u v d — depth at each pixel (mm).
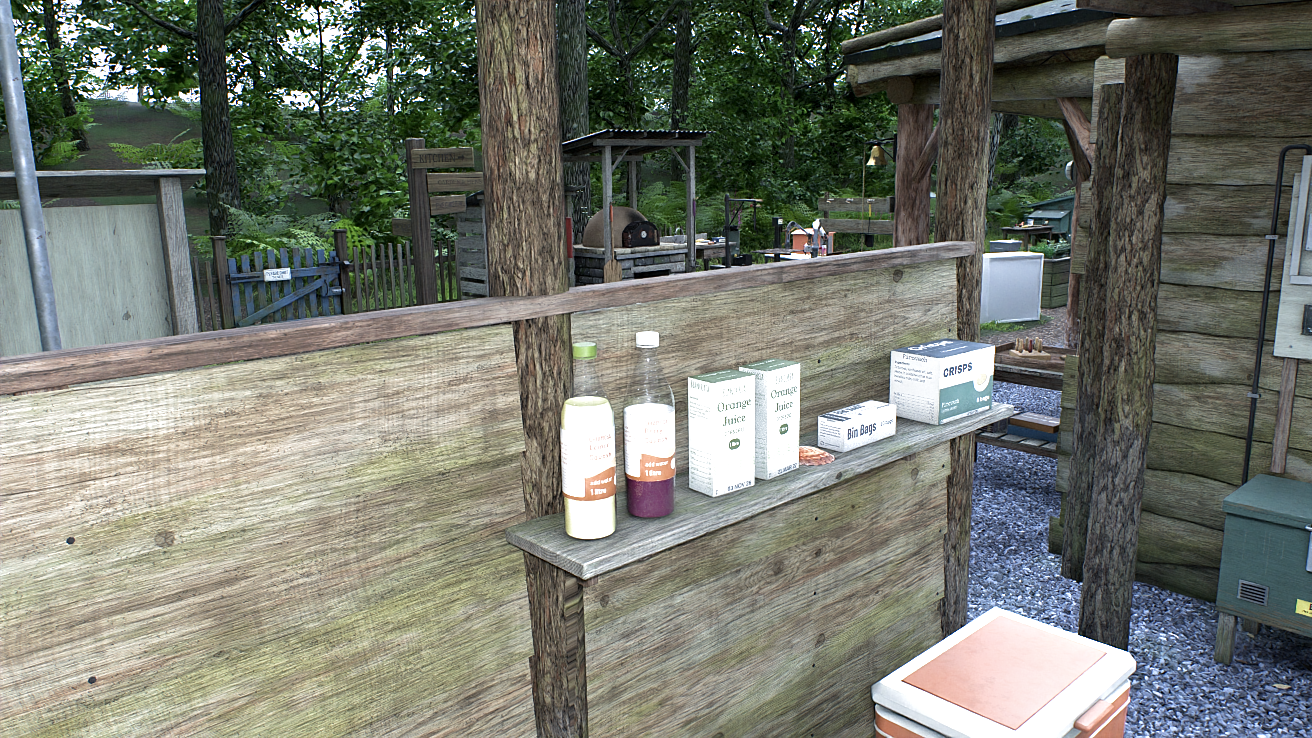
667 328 1618
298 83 38454
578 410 1318
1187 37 2935
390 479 1290
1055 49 4211
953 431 1901
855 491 2066
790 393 1615
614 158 11842
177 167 24044
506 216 1372
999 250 15100
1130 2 2877
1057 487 4276
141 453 1078
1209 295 3706
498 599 1451
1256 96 3486
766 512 1867
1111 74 3849
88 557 1050
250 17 23286
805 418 1911
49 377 974
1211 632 3666
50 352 1010
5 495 993
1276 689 3258
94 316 2834
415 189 5636
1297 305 3451
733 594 1835
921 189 5790
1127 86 3085
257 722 1213
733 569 1829
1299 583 3203
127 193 2972
